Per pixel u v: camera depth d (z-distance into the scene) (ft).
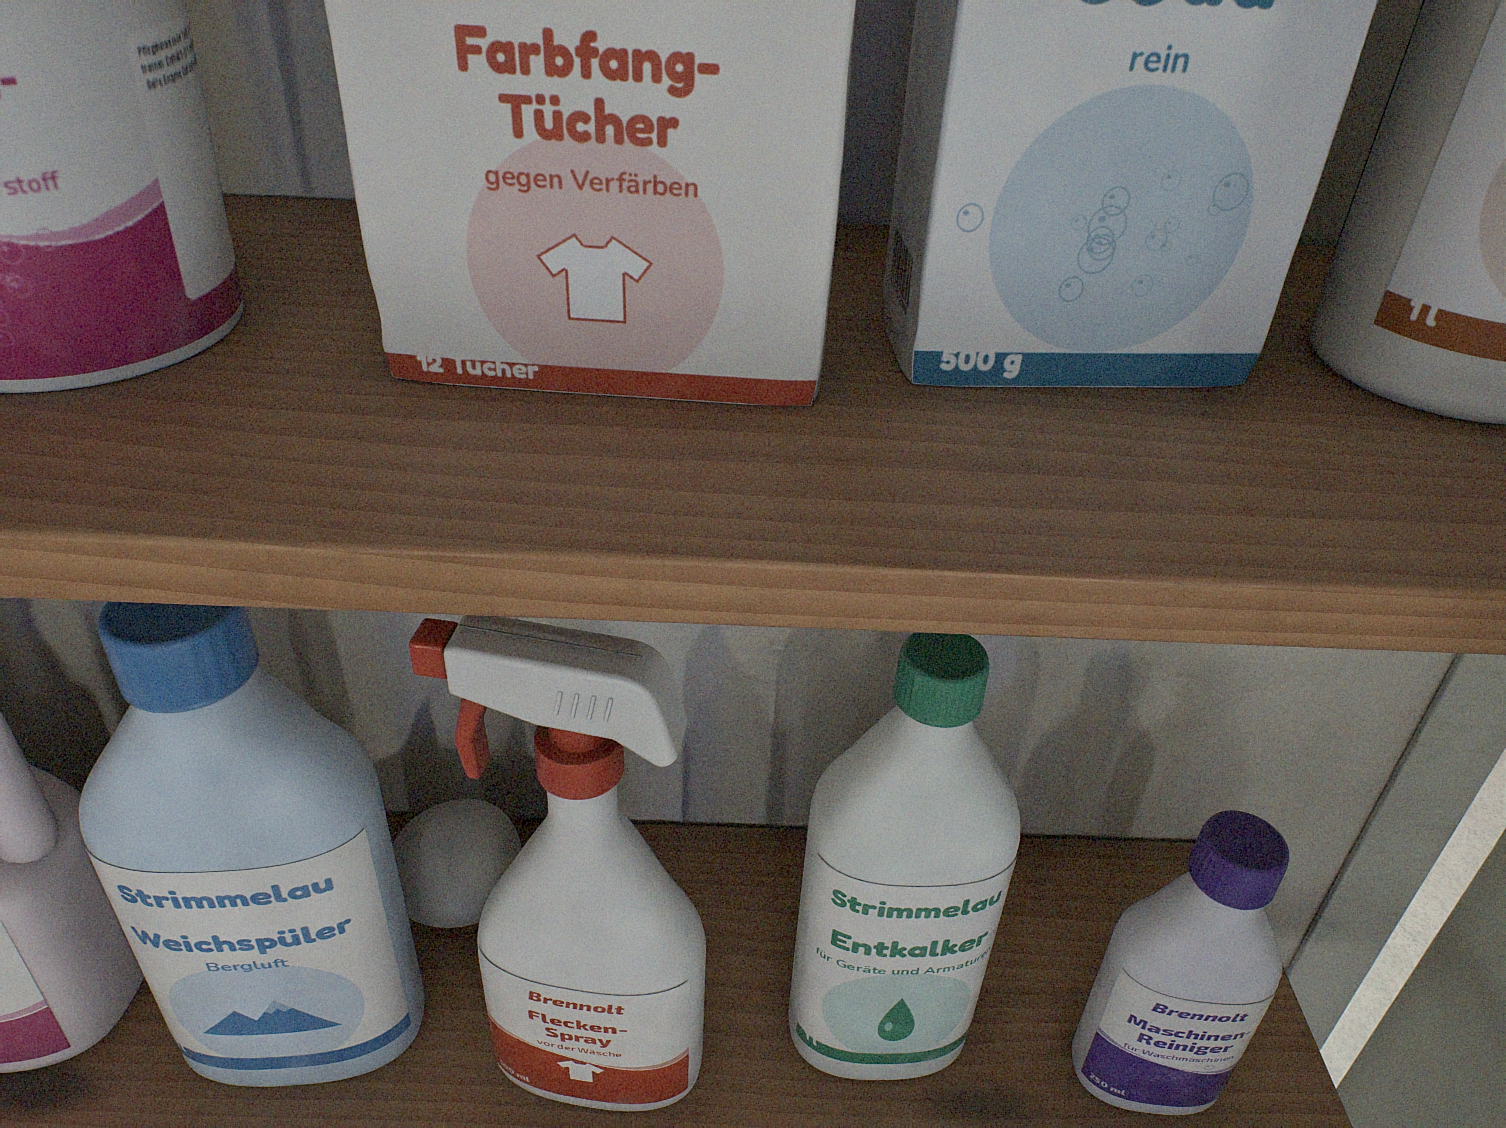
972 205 0.992
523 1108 1.708
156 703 1.284
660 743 1.298
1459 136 0.978
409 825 1.903
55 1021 1.669
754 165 0.918
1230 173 0.992
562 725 1.305
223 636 1.284
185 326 1.059
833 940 1.570
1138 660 1.938
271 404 1.014
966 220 0.999
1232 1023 1.583
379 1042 1.697
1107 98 0.946
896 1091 1.756
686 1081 1.689
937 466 0.975
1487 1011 2.118
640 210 0.944
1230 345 1.094
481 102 0.901
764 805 2.160
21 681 1.987
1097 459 0.997
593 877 1.431
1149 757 2.076
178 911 1.449
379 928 1.580
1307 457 1.017
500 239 0.967
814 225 0.945
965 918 1.528
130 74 0.931
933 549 0.871
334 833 1.436
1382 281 1.075
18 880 1.552
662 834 2.153
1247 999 1.554
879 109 1.410
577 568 0.852
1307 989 2.459
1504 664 1.907
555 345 1.023
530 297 0.996
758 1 0.847
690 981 1.551
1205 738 2.047
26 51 0.863
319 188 1.473
